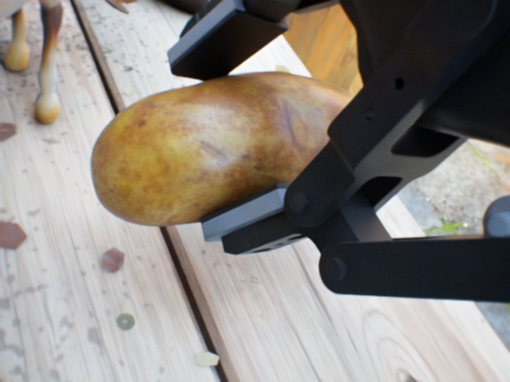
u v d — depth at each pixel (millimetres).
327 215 132
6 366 176
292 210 134
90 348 188
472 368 237
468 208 1785
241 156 156
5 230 207
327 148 128
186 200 158
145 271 216
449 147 131
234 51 173
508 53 99
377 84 112
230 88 164
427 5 101
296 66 357
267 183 163
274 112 161
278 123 161
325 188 128
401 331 238
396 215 289
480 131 104
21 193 221
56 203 224
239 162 156
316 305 232
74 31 304
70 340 188
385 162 121
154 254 223
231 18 154
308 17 1317
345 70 1270
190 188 155
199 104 158
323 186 129
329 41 1412
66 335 189
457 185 1852
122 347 192
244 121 157
